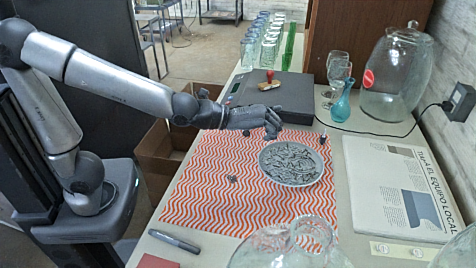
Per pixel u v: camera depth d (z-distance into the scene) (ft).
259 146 2.802
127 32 5.265
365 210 2.123
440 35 3.101
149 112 1.761
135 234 5.266
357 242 1.936
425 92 3.409
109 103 5.084
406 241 1.927
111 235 2.220
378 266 1.781
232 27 16.802
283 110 2.977
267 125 1.888
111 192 2.444
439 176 2.416
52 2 3.361
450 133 2.732
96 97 4.684
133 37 5.505
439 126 2.985
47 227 2.121
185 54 13.011
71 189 2.024
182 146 6.226
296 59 4.735
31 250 4.839
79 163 2.019
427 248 1.868
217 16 16.771
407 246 1.891
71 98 4.087
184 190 2.320
